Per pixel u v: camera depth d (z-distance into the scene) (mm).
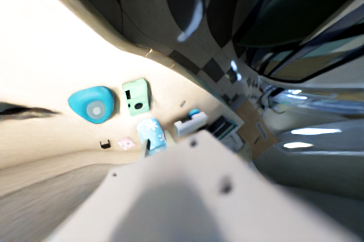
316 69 1865
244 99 2845
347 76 1856
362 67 1838
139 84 234
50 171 259
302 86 1993
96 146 337
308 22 874
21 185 242
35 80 147
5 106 164
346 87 1835
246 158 1033
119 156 448
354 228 1556
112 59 157
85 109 166
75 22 122
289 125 6166
